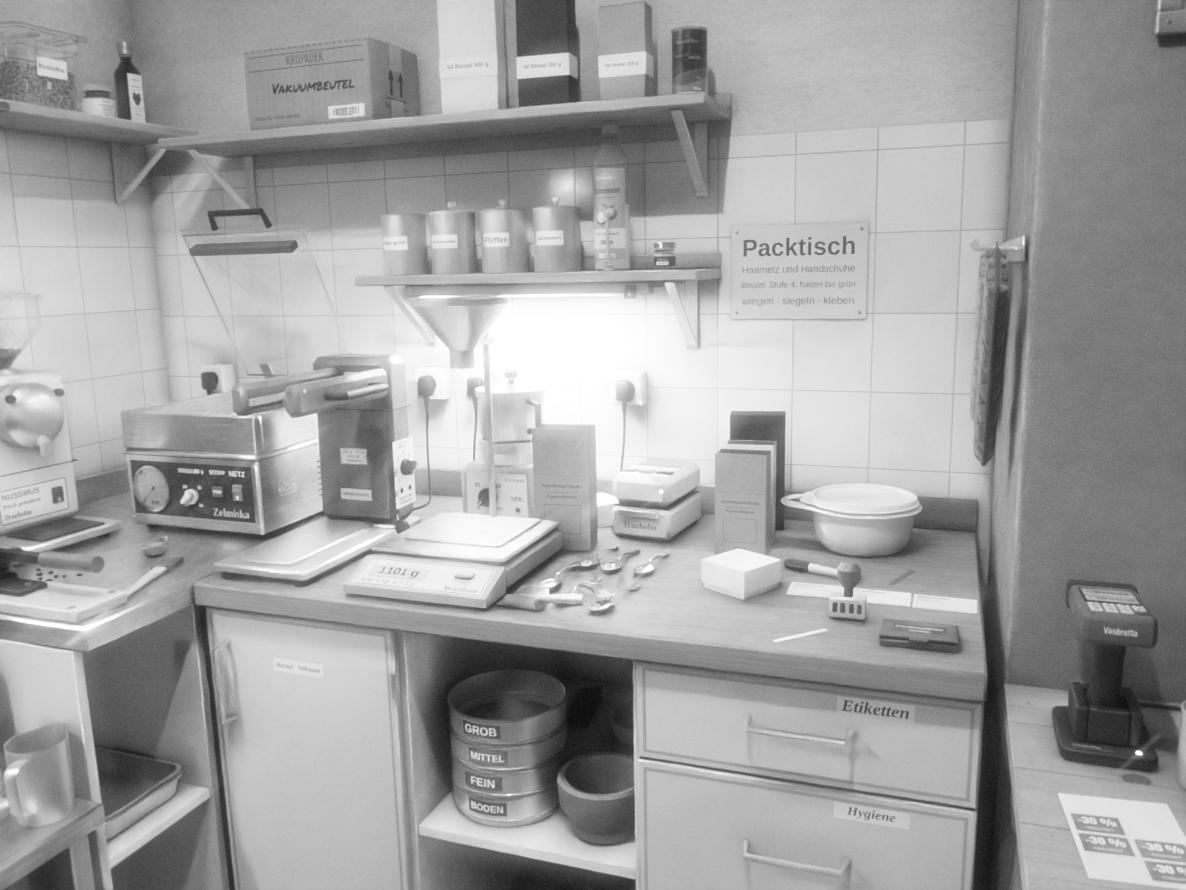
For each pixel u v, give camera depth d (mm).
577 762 1621
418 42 2063
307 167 2209
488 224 1912
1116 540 1217
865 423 1882
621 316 2014
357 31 2108
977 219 1749
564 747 1645
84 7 2174
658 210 1947
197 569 1706
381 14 2081
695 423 2000
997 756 1338
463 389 2173
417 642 1588
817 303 1868
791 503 1747
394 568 1553
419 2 2046
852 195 1815
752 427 1848
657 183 1938
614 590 1549
